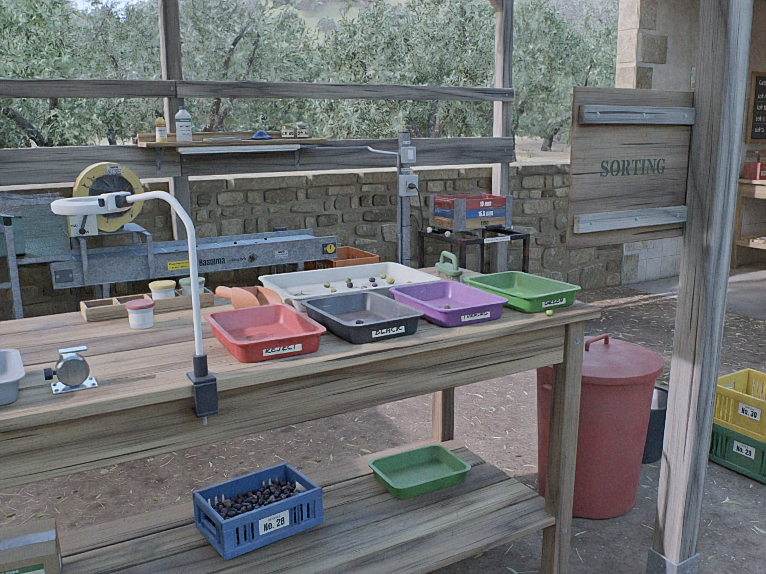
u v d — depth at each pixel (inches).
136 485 104.59
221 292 72.82
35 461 48.95
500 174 192.17
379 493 83.86
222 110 512.38
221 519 69.66
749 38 63.42
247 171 155.31
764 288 227.32
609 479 92.63
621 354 93.25
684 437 71.55
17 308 121.16
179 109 140.98
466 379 67.61
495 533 75.14
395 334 62.91
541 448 98.09
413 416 129.46
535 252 210.97
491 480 86.57
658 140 64.89
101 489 103.31
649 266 238.52
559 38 920.90
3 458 47.81
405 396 64.31
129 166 142.51
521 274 80.85
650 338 175.16
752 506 96.71
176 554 72.01
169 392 51.42
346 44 614.56
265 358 57.01
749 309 201.44
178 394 51.80
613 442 91.03
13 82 128.93
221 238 151.27
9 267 119.27
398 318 62.27
